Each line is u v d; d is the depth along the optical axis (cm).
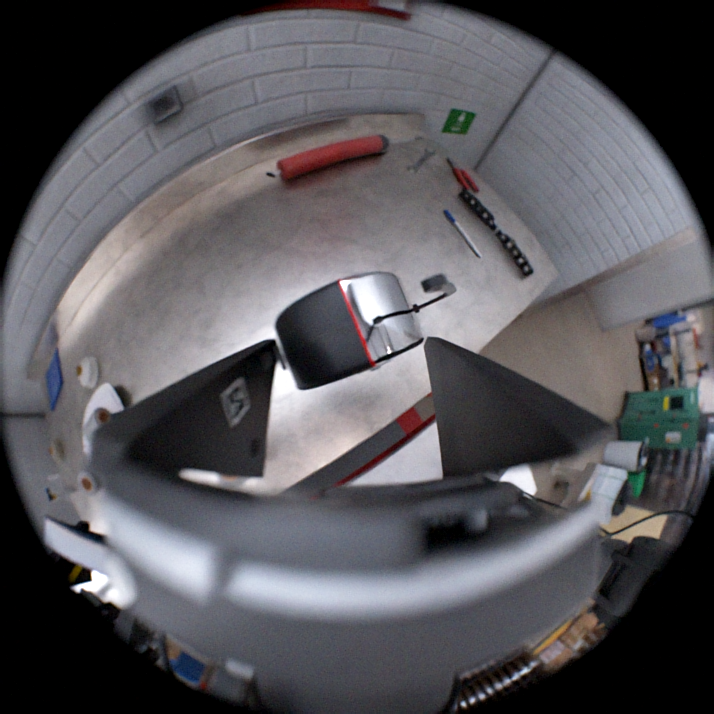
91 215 15.4
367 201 40.0
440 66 21.3
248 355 8.1
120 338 28.7
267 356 10.1
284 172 35.0
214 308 32.8
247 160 36.1
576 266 73.9
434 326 37.4
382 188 41.2
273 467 30.7
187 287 32.5
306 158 34.7
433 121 47.8
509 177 75.7
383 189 41.2
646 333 177.7
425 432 38.4
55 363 21.4
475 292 39.8
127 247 30.6
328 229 37.7
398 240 39.2
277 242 36.0
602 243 52.2
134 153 13.8
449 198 43.7
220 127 23.6
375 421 33.8
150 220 30.8
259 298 34.1
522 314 130.3
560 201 60.1
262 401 9.4
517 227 46.4
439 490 6.0
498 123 51.1
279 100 24.5
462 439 7.2
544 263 45.9
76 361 24.7
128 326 29.4
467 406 7.0
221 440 5.8
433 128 51.7
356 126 40.9
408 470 37.0
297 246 36.4
